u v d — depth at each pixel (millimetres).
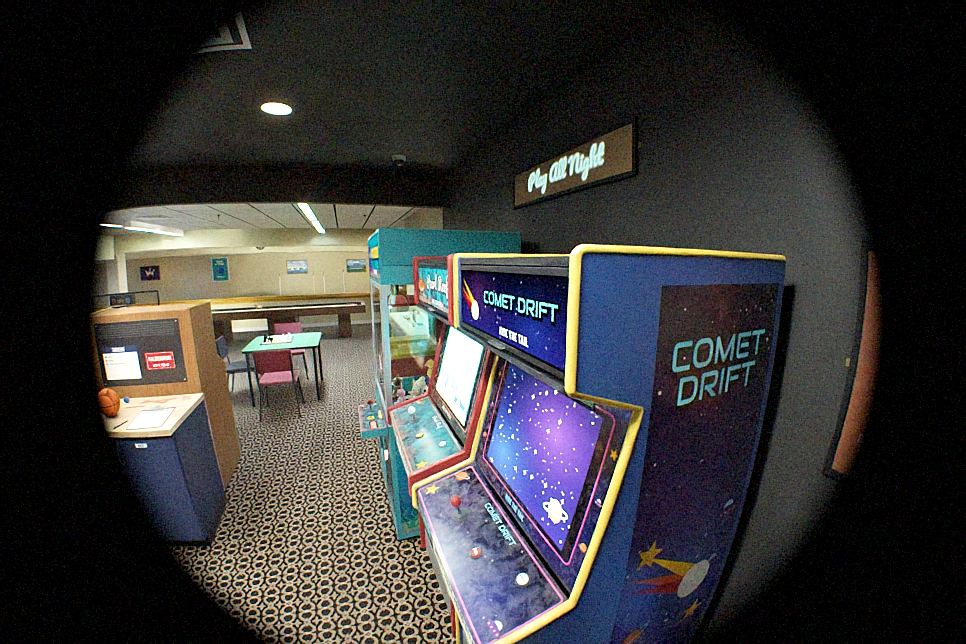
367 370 5607
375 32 1280
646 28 1199
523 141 2172
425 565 1919
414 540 2117
